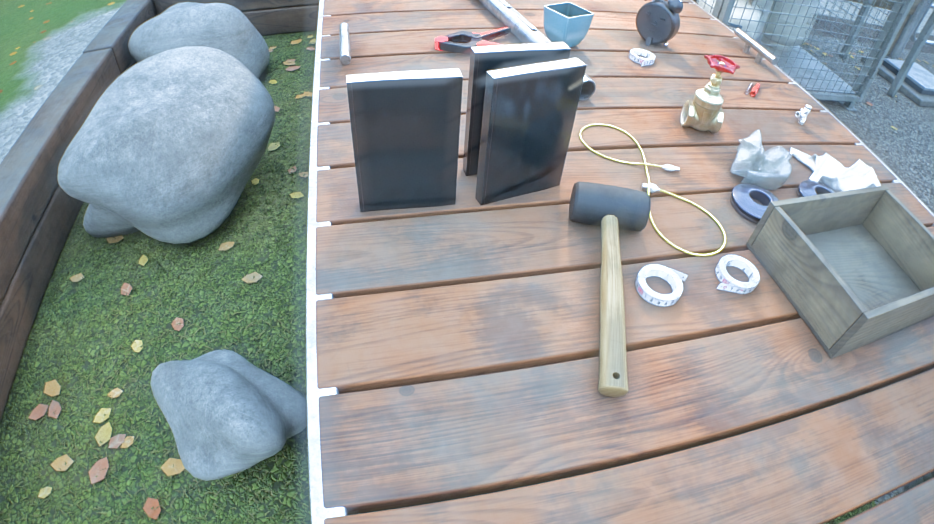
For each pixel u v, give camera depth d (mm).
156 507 913
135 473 958
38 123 1356
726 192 836
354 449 508
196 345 1187
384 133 655
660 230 757
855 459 510
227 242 1418
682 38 1299
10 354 1059
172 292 1291
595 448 522
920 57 3219
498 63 683
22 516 853
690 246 737
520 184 774
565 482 495
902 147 2123
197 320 1237
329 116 918
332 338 596
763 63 1251
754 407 559
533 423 539
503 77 620
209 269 1348
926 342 632
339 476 487
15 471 911
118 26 1865
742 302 668
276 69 2143
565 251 715
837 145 992
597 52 1179
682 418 548
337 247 696
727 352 612
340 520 457
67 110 1414
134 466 968
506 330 618
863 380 586
